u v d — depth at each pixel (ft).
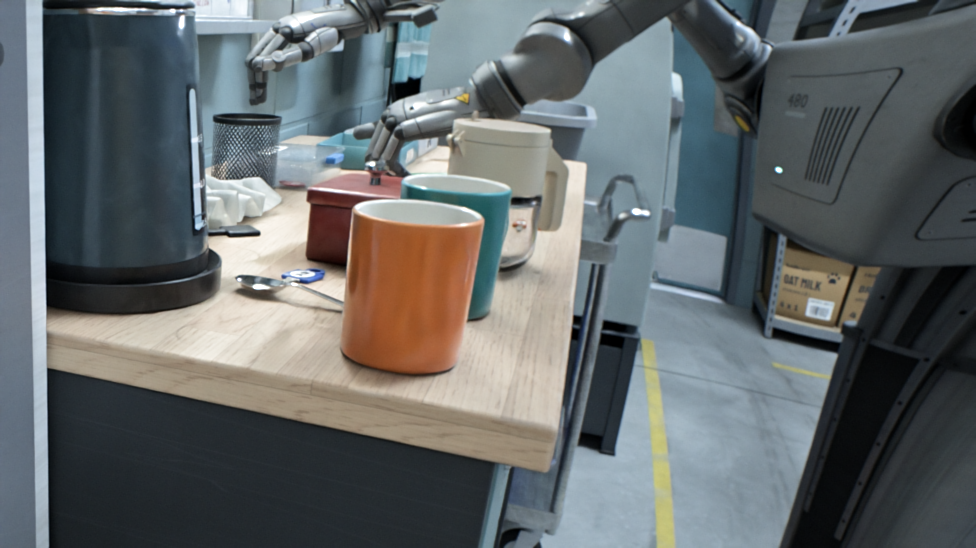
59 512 2.303
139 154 2.133
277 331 2.100
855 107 2.770
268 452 1.955
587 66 2.641
